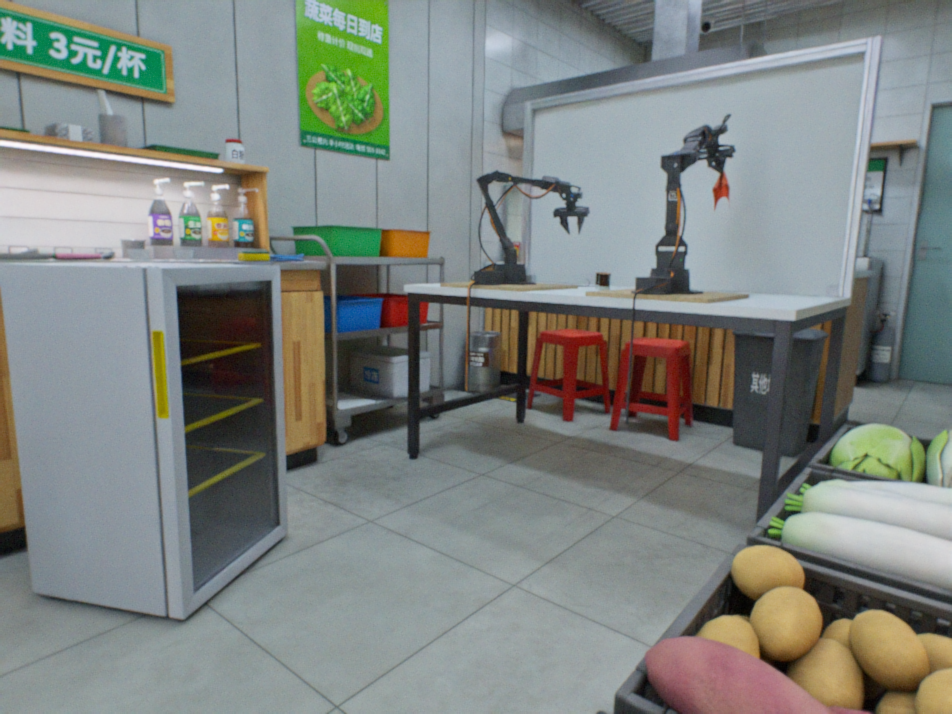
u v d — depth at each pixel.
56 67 2.157
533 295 2.120
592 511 2.140
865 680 0.573
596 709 1.199
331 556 1.787
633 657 1.358
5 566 1.696
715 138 2.177
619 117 2.755
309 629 1.437
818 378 2.933
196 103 2.572
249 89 2.745
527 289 2.197
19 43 2.069
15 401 1.458
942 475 0.948
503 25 4.052
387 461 2.620
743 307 1.668
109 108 2.262
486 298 2.273
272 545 1.847
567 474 2.503
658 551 1.855
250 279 1.629
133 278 1.327
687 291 1.946
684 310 1.777
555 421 3.315
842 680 0.541
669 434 3.002
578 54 4.795
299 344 2.396
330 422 2.753
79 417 1.420
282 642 1.387
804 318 1.715
